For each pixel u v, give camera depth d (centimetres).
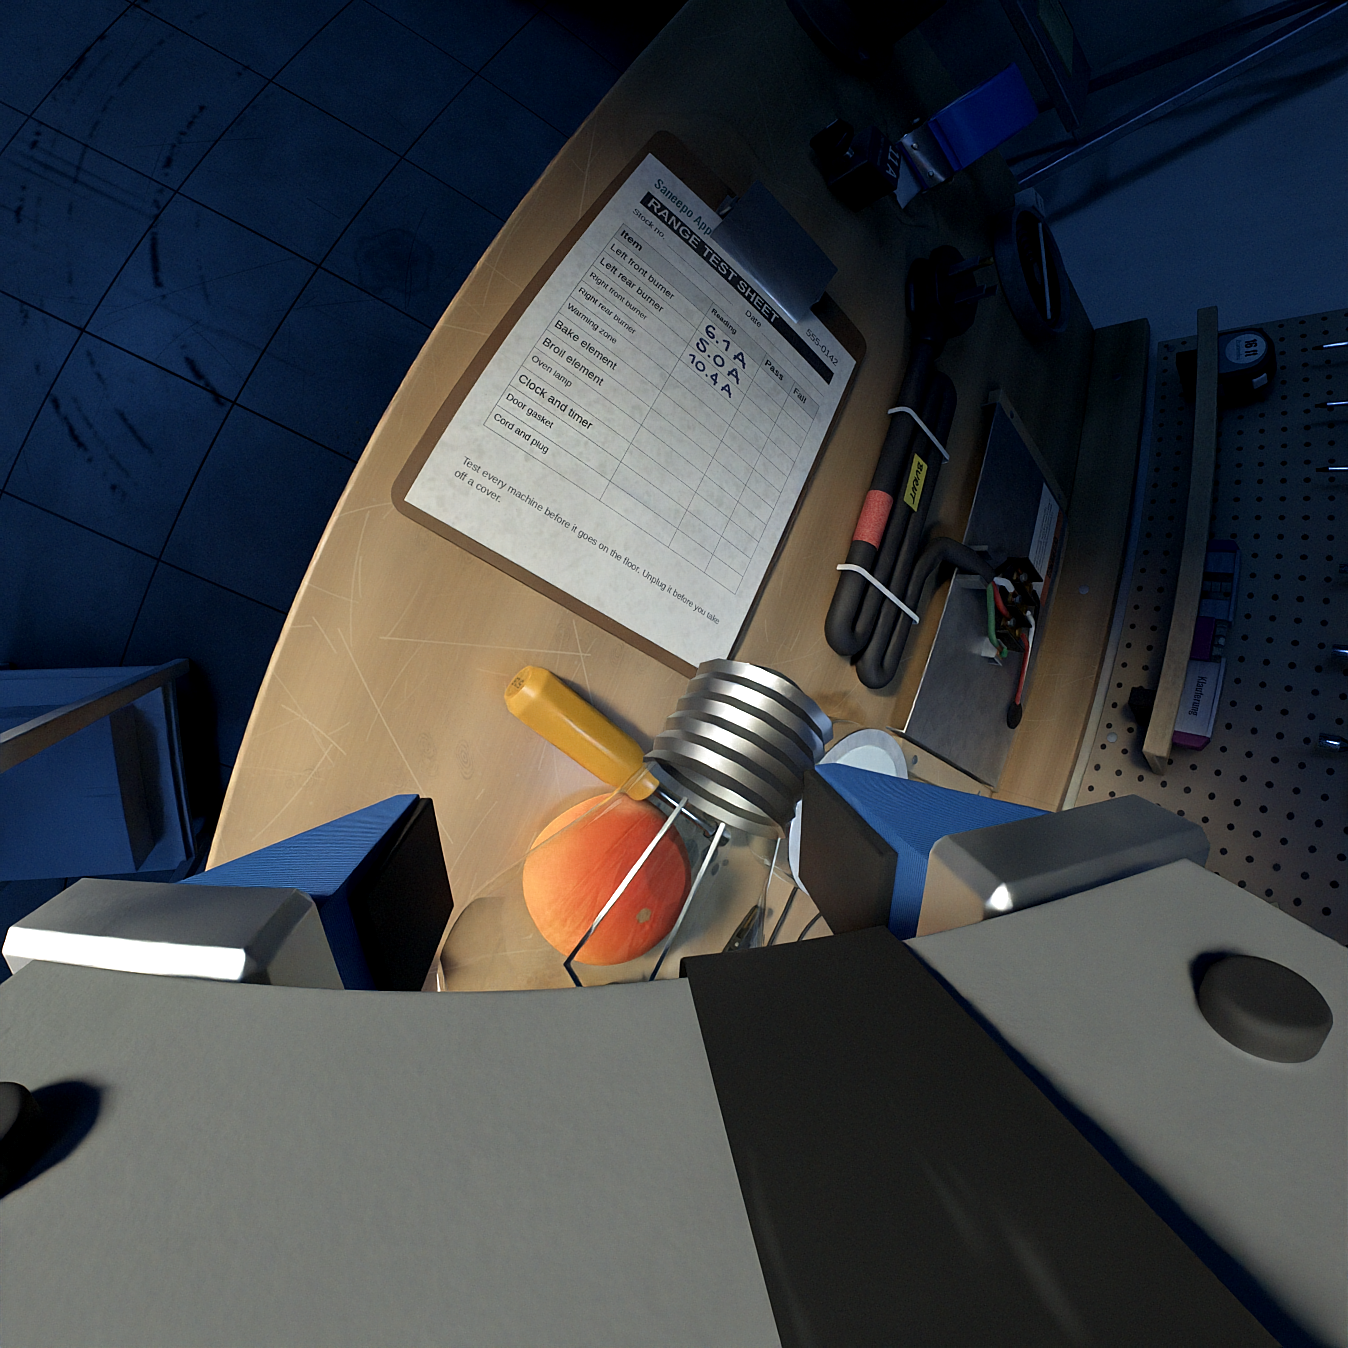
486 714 28.9
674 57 27.5
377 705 25.9
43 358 62.7
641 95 27.0
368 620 25.1
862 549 39.5
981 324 48.8
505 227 25.0
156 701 72.4
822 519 39.5
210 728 88.8
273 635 93.3
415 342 98.0
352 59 76.7
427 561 26.2
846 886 6.5
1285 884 33.7
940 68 42.1
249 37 65.7
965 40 88.5
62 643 72.3
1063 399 61.1
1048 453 59.4
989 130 35.4
